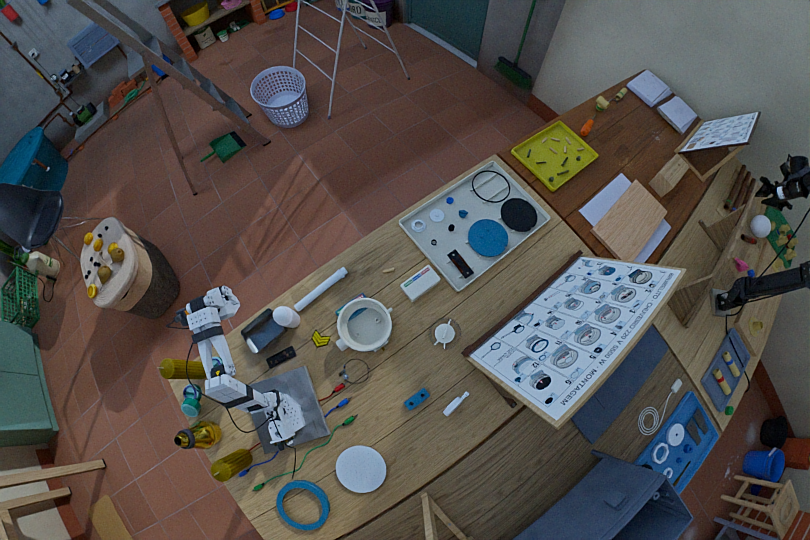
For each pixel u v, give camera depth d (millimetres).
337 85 2122
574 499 517
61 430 1253
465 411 680
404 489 620
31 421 1028
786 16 407
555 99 1792
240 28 2550
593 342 514
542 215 840
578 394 442
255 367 712
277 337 721
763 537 667
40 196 1311
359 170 1845
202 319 477
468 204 850
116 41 1750
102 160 2004
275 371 709
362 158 1875
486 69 2105
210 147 1954
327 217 1741
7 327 1155
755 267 789
